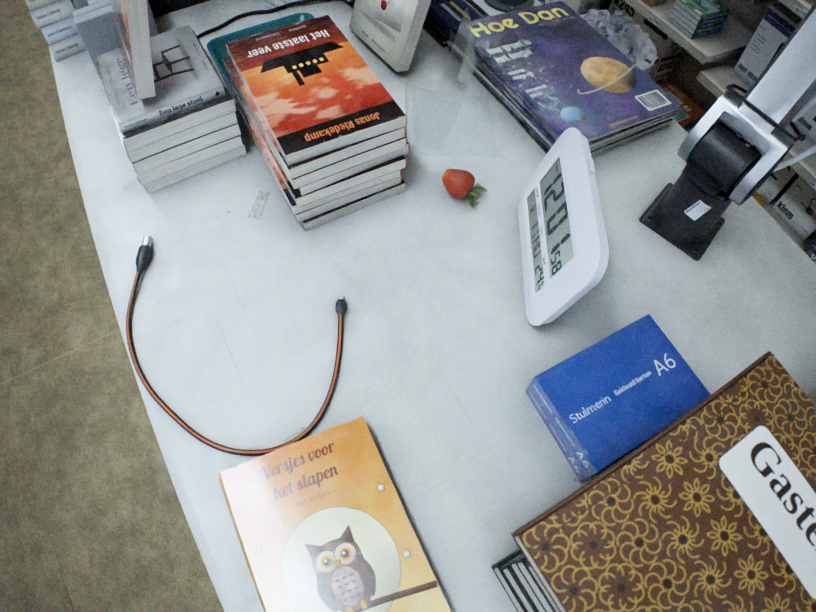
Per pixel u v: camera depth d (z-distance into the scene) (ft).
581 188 1.711
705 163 1.837
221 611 4.274
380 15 2.446
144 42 1.687
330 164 1.864
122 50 1.908
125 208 2.113
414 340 1.888
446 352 1.871
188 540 4.542
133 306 1.899
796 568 1.034
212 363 1.809
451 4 2.748
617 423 1.622
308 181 1.872
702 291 2.047
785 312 2.020
